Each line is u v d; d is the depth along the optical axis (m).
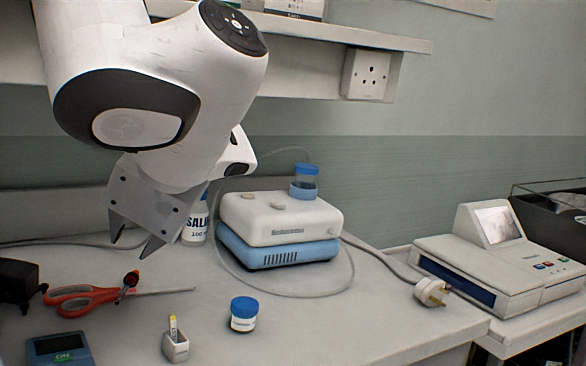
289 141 1.216
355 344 0.764
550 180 1.876
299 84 0.870
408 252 1.435
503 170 1.796
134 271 0.838
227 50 0.429
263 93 0.834
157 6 0.651
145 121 0.427
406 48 0.926
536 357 1.794
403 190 1.513
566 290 1.287
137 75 0.408
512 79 1.665
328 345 0.751
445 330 0.840
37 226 0.921
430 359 0.865
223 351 0.701
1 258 0.737
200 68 0.433
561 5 1.701
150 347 0.686
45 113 0.891
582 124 2.030
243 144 0.592
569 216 1.743
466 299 1.217
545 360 1.783
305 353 0.725
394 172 1.466
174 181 0.532
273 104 1.159
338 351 0.741
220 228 0.998
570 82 1.882
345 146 1.326
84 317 0.727
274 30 0.759
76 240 0.946
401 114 1.412
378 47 0.888
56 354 0.604
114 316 0.740
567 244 1.600
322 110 1.246
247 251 0.912
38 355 0.602
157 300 0.796
